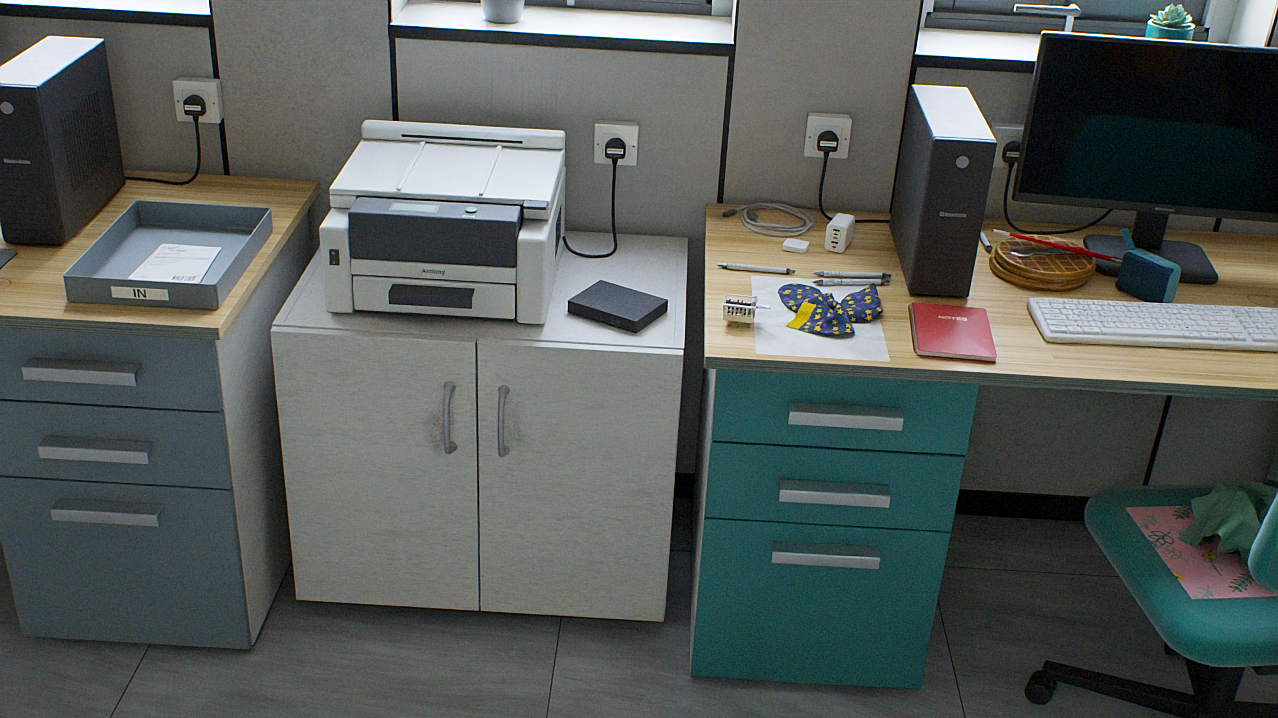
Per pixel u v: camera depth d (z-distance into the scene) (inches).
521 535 100.82
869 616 96.99
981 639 107.55
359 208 91.82
